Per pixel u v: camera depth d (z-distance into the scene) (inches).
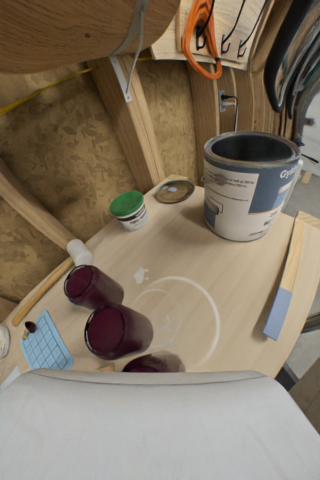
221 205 10.05
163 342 8.85
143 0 5.33
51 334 10.96
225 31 13.00
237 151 11.41
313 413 4.18
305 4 9.35
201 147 32.07
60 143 15.11
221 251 11.89
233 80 21.94
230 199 9.08
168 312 10.02
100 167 20.13
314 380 4.94
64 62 6.55
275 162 6.15
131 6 5.37
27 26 4.76
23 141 12.12
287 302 7.52
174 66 18.05
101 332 6.42
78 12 4.88
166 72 18.15
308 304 7.33
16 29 4.76
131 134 16.93
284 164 6.14
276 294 8.09
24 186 14.52
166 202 17.87
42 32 4.95
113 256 15.02
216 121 25.12
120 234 16.96
